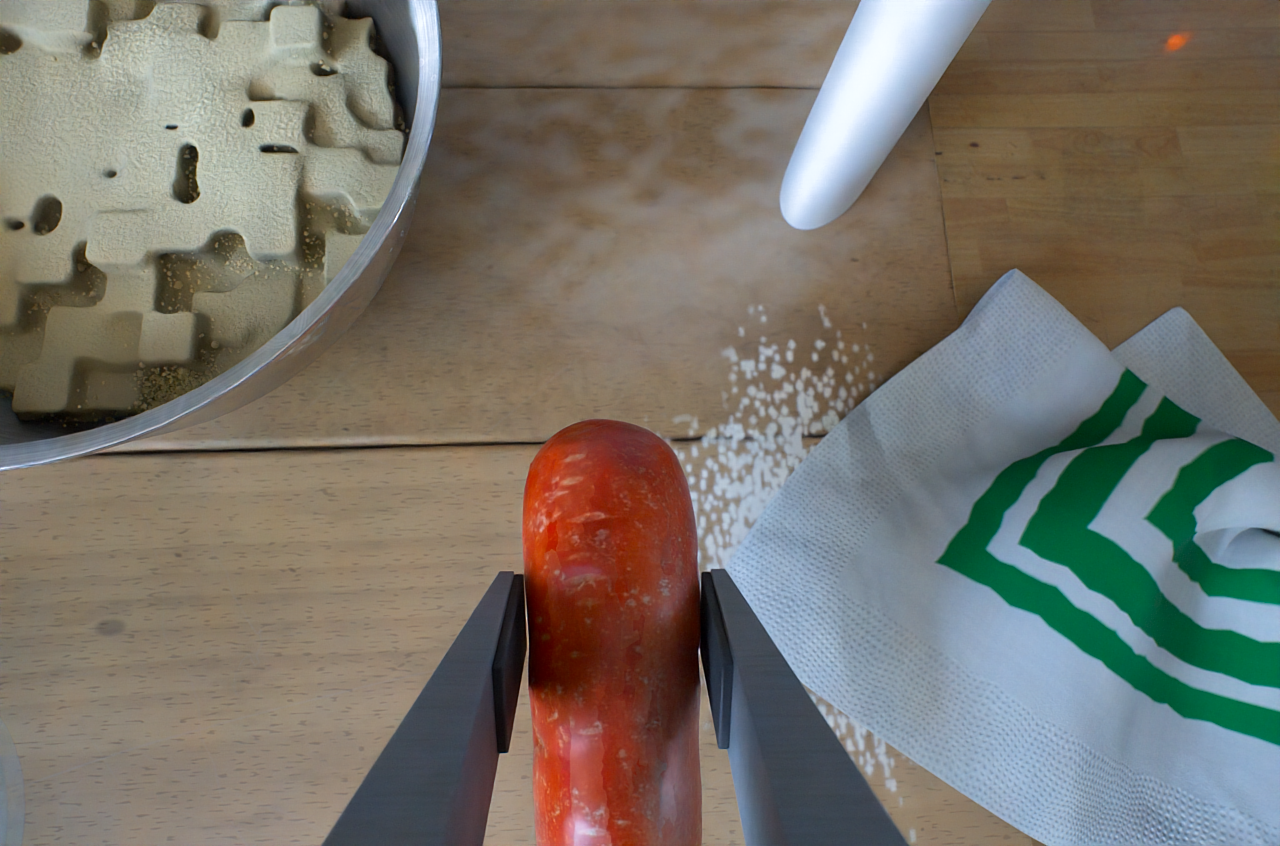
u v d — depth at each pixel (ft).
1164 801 0.664
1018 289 0.717
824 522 0.711
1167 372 0.774
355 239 0.630
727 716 0.427
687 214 0.800
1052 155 0.832
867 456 0.738
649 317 0.771
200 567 0.695
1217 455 0.645
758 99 0.836
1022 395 0.740
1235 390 0.773
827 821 0.300
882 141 0.644
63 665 0.671
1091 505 0.631
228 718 0.667
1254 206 0.828
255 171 0.616
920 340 0.779
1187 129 0.847
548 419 0.742
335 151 0.634
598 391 0.751
